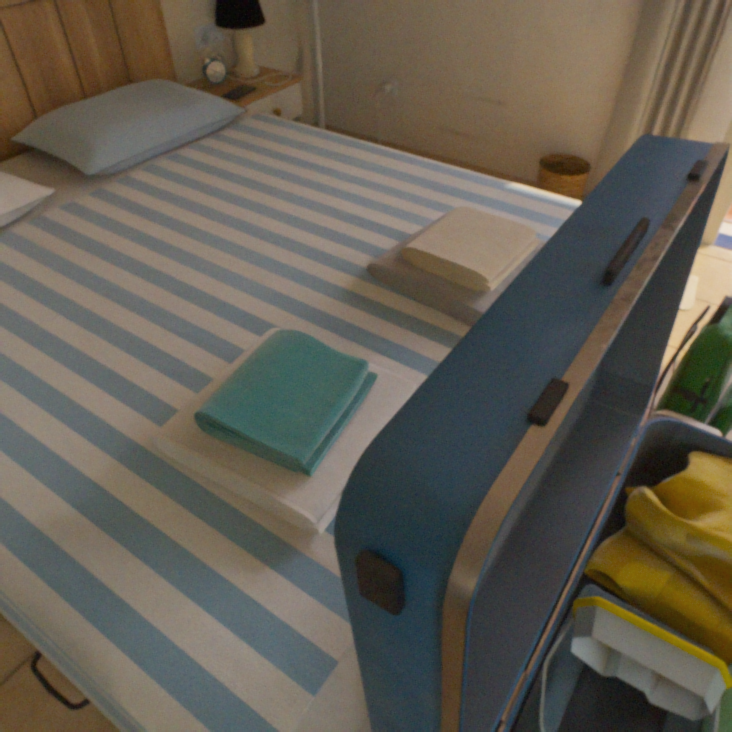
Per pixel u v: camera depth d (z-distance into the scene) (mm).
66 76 2066
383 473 354
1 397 1177
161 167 1916
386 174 1870
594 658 727
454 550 324
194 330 1322
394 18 2725
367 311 1368
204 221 1667
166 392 1184
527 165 2762
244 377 1048
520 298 473
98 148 1809
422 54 2746
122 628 843
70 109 1956
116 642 829
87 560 919
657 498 901
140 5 2186
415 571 337
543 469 869
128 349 1278
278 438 972
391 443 367
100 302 1399
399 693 467
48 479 1032
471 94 2721
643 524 862
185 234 1618
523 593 741
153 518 975
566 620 789
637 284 472
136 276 1475
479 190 1786
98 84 2171
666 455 1004
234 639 832
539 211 1694
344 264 1508
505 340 435
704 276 2354
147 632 838
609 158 2440
